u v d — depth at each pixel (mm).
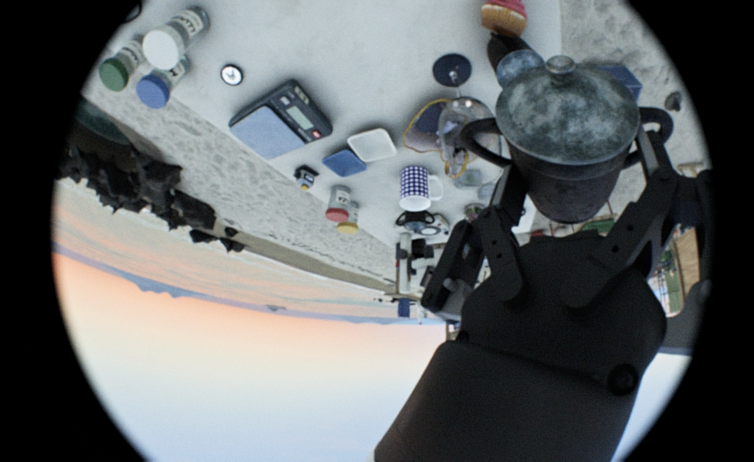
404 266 924
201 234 4947
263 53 298
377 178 672
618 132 62
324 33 278
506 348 66
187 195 2374
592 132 68
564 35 638
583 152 71
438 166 602
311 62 328
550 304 64
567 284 55
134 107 938
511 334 69
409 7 237
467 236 130
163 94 239
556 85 74
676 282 2751
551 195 109
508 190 125
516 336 67
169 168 1662
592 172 75
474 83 354
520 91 98
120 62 155
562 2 493
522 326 67
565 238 74
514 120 98
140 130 1161
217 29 232
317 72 349
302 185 625
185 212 2417
